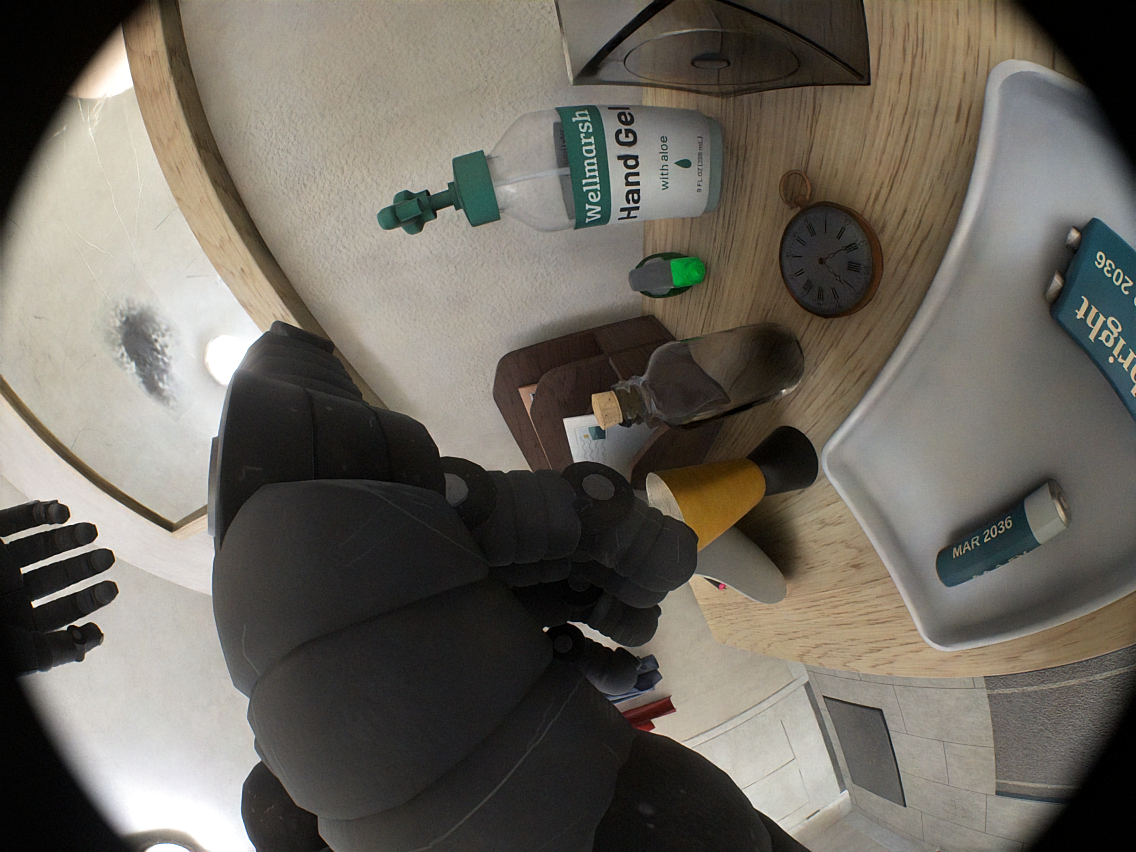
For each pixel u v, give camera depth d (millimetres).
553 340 228
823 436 106
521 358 229
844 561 101
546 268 202
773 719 882
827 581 114
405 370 229
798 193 70
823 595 117
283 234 102
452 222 152
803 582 134
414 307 189
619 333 225
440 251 164
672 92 88
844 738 581
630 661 59
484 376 268
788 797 523
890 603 71
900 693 386
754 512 179
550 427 254
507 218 162
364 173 103
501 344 246
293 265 121
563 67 87
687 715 1009
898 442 65
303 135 63
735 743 850
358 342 190
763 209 90
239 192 62
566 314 243
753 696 997
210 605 471
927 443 53
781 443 121
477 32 56
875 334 67
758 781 657
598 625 61
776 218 86
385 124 85
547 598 62
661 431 171
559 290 222
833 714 711
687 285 147
